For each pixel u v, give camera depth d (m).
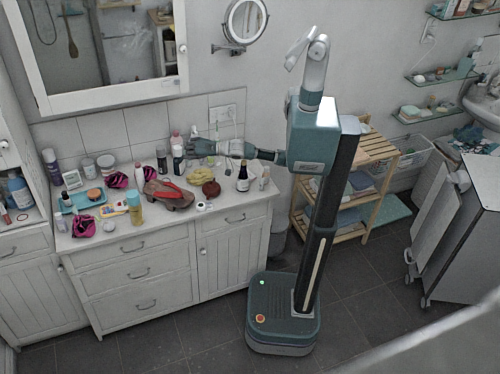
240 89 1.968
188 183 1.905
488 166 2.039
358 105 2.372
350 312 2.388
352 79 2.218
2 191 1.719
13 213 1.629
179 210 1.775
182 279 2.097
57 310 2.009
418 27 2.148
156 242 1.827
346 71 2.163
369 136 2.322
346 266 2.631
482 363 0.143
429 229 2.177
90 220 1.639
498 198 1.865
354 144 1.338
